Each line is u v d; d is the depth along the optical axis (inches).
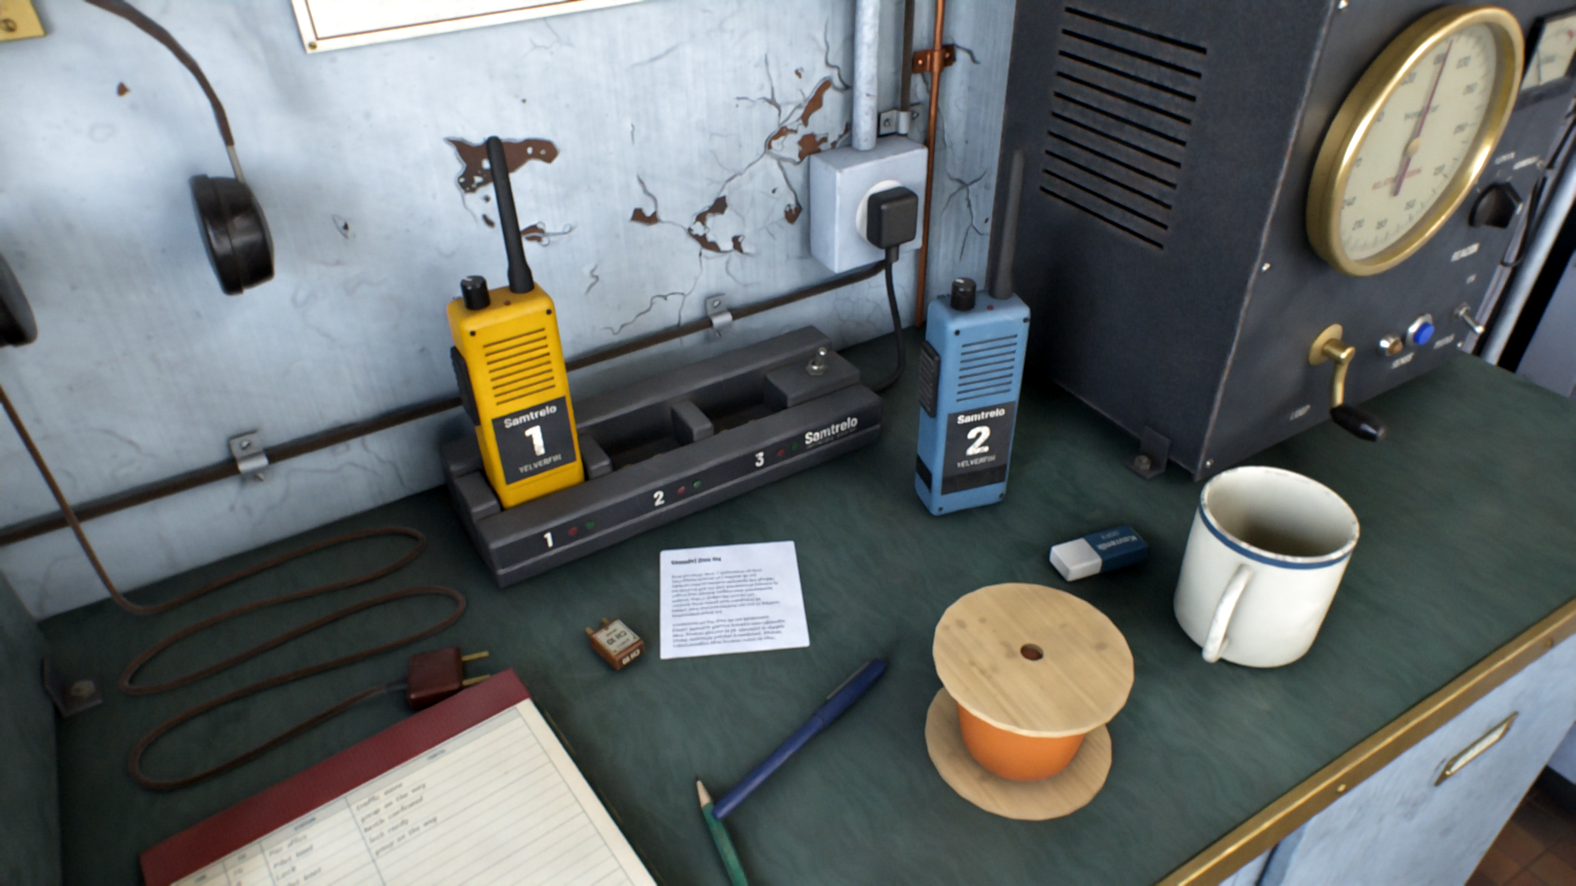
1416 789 28.56
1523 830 58.37
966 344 25.28
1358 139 22.90
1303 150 23.49
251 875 19.77
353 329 26.32
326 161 23.98
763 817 21.15
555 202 27.43
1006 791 21.36
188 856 20.08
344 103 23.56
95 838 21.07
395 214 25.41
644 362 31.60
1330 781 21.62
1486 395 32.78
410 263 26.22
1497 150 28.16
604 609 25.88
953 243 35.96
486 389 24.53
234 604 26.24
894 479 29.84
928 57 31.13
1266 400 28.59
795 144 30.46
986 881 19.98
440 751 21.94
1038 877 20.04
